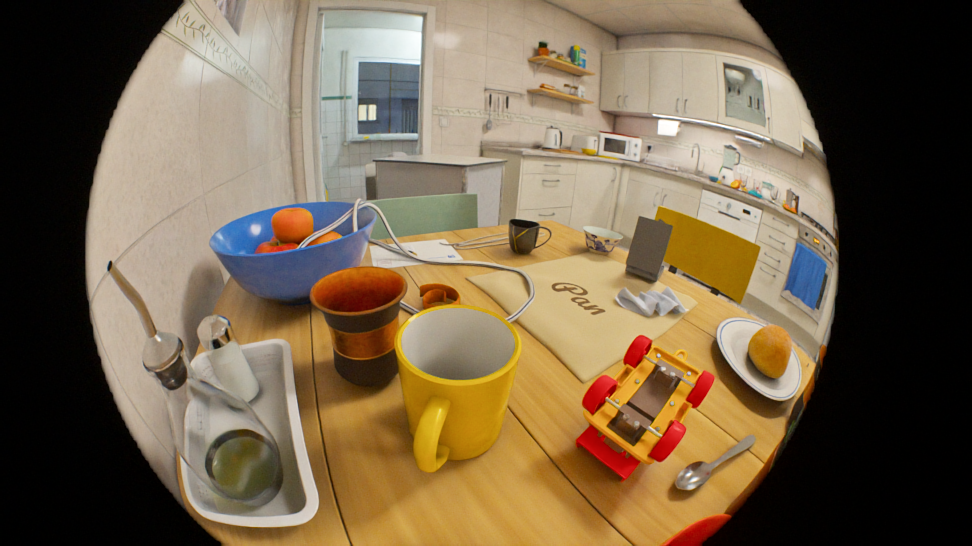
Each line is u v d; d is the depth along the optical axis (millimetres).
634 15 1977
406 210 710
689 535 55
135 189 163
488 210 1269
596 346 307
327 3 1488
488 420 172
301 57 1609
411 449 196
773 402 168
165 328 214
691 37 1827
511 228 553
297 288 315
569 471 175
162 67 151
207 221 396
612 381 179
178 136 262
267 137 980
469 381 150
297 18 1450
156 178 213
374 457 185
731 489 100
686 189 2054
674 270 800
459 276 476
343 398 236
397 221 706
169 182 251
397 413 228
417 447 131
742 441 143
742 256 568
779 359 189
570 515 140
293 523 100
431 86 2120
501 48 2232
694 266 723
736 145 1844
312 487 129
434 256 545
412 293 420
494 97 2397
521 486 167
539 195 2285
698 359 276
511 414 232
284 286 305
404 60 3459
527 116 2613
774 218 1301
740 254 576
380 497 154
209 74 330
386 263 508
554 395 251
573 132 2929
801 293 1042
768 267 1410
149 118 165
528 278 449
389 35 3210
